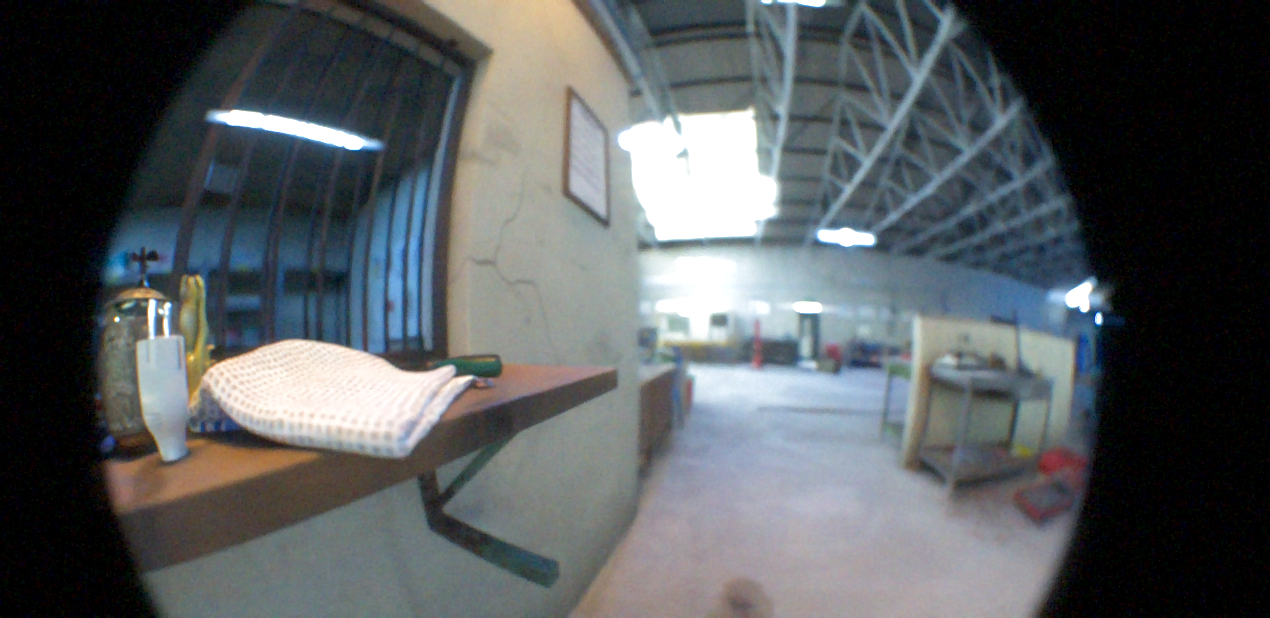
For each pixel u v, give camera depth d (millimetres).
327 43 476
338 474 103
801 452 2322
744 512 1574
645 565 1225
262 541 179
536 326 751
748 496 1749
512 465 674
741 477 2026
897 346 7765
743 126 5142
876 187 5124
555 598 839
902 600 569
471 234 532
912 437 1544
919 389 1503
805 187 6387
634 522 1591
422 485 432
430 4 258
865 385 5126
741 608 880
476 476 569
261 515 63
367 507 346
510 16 465
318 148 1299
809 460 2136
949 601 383
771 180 4905
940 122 2090
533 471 750
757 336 8093
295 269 1989
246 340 1556
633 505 1583
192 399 67
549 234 779
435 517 443
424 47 386
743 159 6159
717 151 6076
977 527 611
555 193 790
